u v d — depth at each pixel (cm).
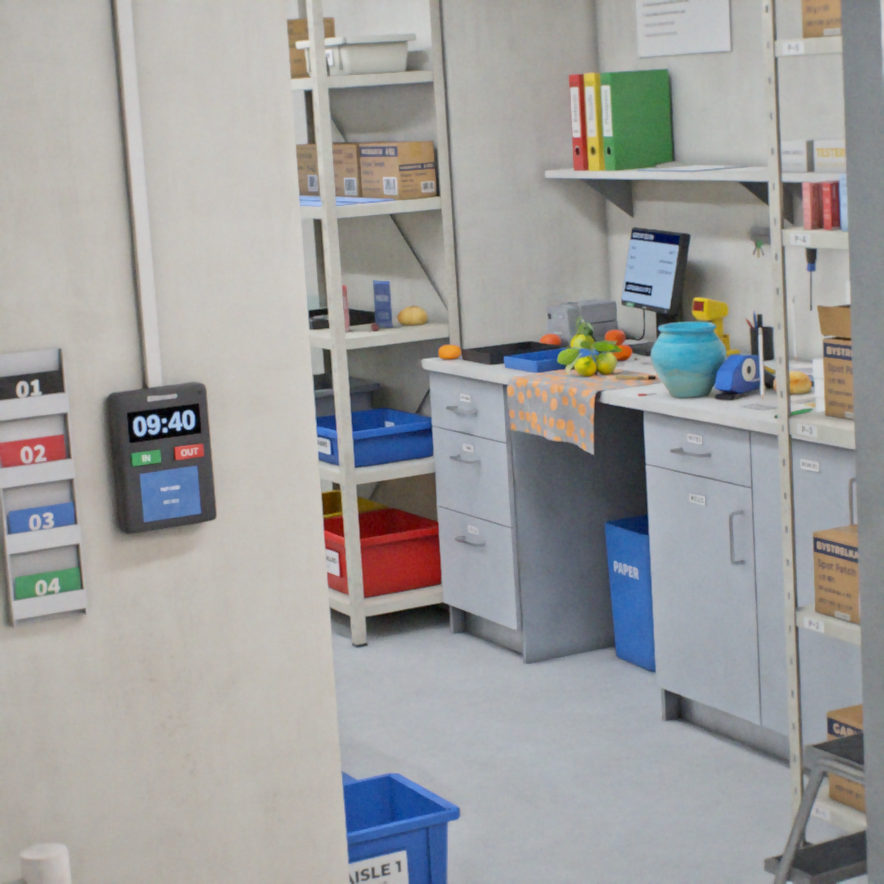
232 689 291.7
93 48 272.1
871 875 360.9
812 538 513.1
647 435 571.9
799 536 517.6
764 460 526.2
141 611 284.1
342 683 644.6
